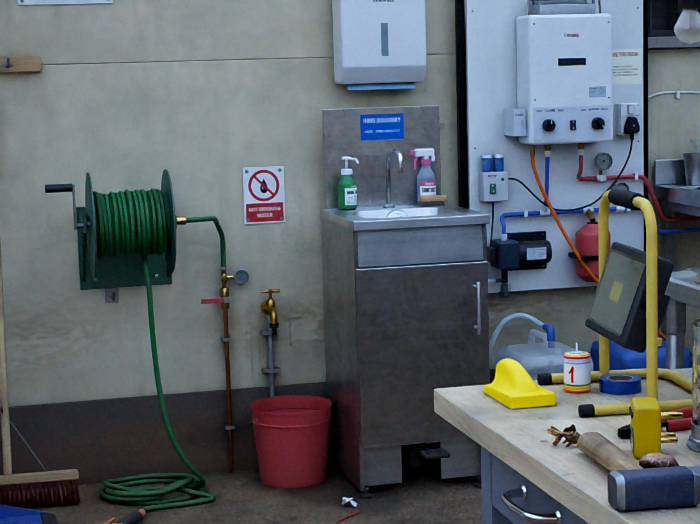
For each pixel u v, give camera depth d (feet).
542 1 16.893
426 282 15.413
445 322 15.514
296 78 16.560
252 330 16.778
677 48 17.600
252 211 16.605
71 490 15.667
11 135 15.902
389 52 16.332
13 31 15.782
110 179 16.205
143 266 15.573
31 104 15.914
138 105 16.183
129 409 16.511
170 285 16.497
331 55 16.624
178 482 15.677
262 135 16.545
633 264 7.119
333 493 15.861
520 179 17.081
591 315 7.466
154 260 16.406
